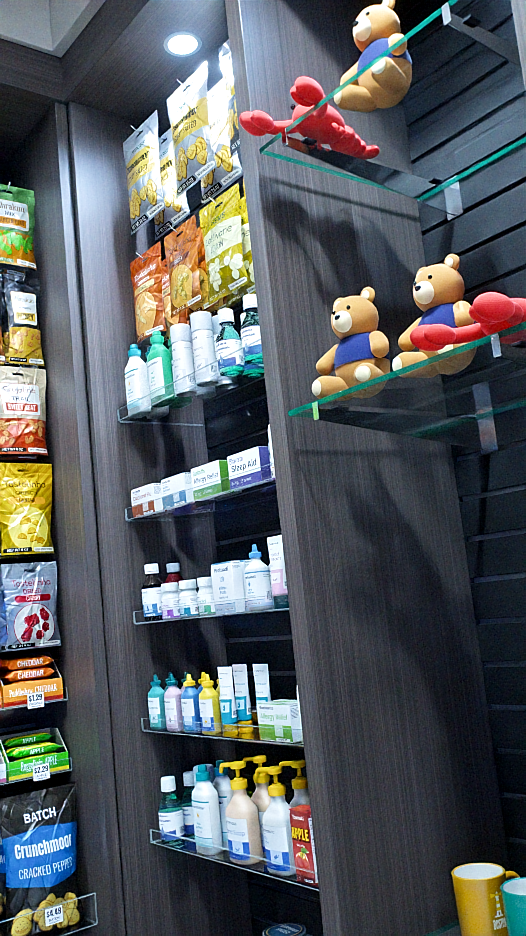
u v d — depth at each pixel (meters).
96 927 1.845
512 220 1.568
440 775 1.488
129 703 1.887
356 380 1.311
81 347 2.004
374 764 1.404
